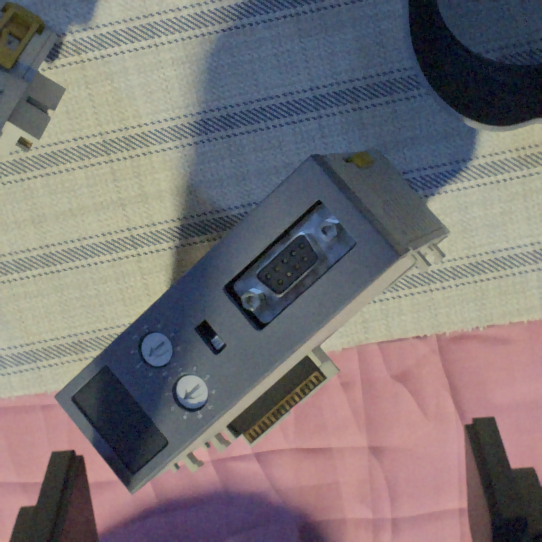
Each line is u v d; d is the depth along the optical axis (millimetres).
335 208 272
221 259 281
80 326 358
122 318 357
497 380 362
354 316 356
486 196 342
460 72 315
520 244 347
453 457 372
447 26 319
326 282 273
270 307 282
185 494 378
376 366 361
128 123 334
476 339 357
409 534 383
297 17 323
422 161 338
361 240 270
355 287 271
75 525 266
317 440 370
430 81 300
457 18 323
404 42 326
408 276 351
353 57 327
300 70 329
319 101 332
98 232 346
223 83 330
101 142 337
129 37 326
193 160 338
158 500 378
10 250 349
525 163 338
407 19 299
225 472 374
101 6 323
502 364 360
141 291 353
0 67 294
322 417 367
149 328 288
